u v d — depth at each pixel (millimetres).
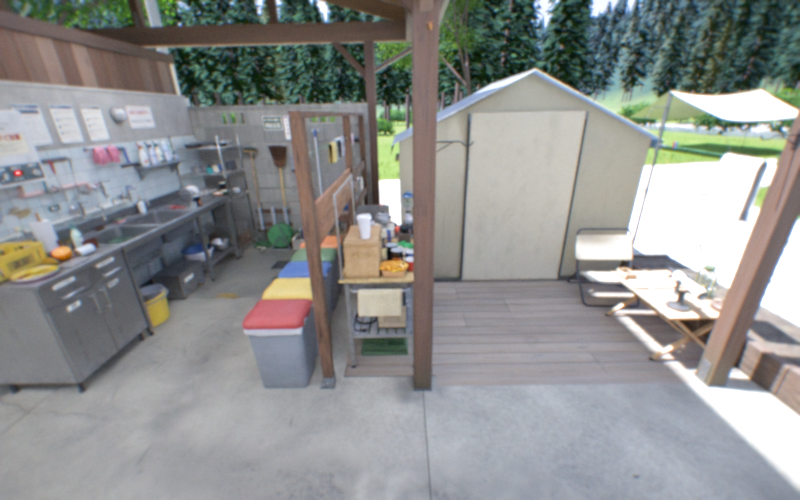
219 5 36738
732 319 2174
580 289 3404
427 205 1883
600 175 3430
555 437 2023
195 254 4001
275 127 4609
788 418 2115
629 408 2209
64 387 2479
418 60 1616
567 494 1721
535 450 1948
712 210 2414
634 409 2201
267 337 2240
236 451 1978
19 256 2219
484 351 2748
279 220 5114
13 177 2299
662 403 2241
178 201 4152
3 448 2025
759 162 2066
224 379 2524
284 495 1743
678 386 2375
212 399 2347
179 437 2072
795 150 1811
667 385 2386
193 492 1766
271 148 4673
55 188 2750
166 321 3261
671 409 2195
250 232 5189
